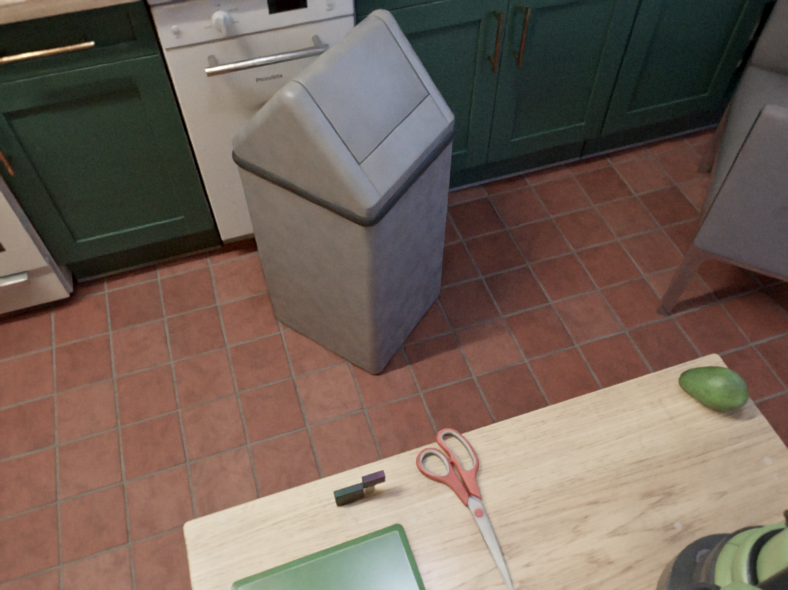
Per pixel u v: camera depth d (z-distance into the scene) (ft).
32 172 5.359
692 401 3.078
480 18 5.615
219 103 5.384
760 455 2.918
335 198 4.432
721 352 6.167
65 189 5.609
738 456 2.916
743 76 6.460
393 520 2.757
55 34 4.637
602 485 2.841
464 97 6.242
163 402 5.888
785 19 5.957
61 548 5.143
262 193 4.914
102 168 5.570
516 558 2.664
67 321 6.415
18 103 4.896
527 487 2.838
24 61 4.690
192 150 6.119
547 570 2.636
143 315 6.452
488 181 7.516
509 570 2.636
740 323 6.361
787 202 4.932
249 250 6.940
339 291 5.279
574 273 6.734
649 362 6.109
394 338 5.905
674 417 3.030
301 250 5.170
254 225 5.321
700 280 6.685
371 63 4.404
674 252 6.894
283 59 5.046
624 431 2.990
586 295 6.568
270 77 5.352
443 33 5.640
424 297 6.134
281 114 4.139
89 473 5.498
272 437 5.693
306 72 4.125
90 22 4.651
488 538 2.687
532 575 2.625
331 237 4.795
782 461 2.901
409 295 5.739
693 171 7.616
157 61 4.993
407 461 2.910
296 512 2.779
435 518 2.761
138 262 6.754
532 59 6.159
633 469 2.883
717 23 6.562
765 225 5.156
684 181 7.522
